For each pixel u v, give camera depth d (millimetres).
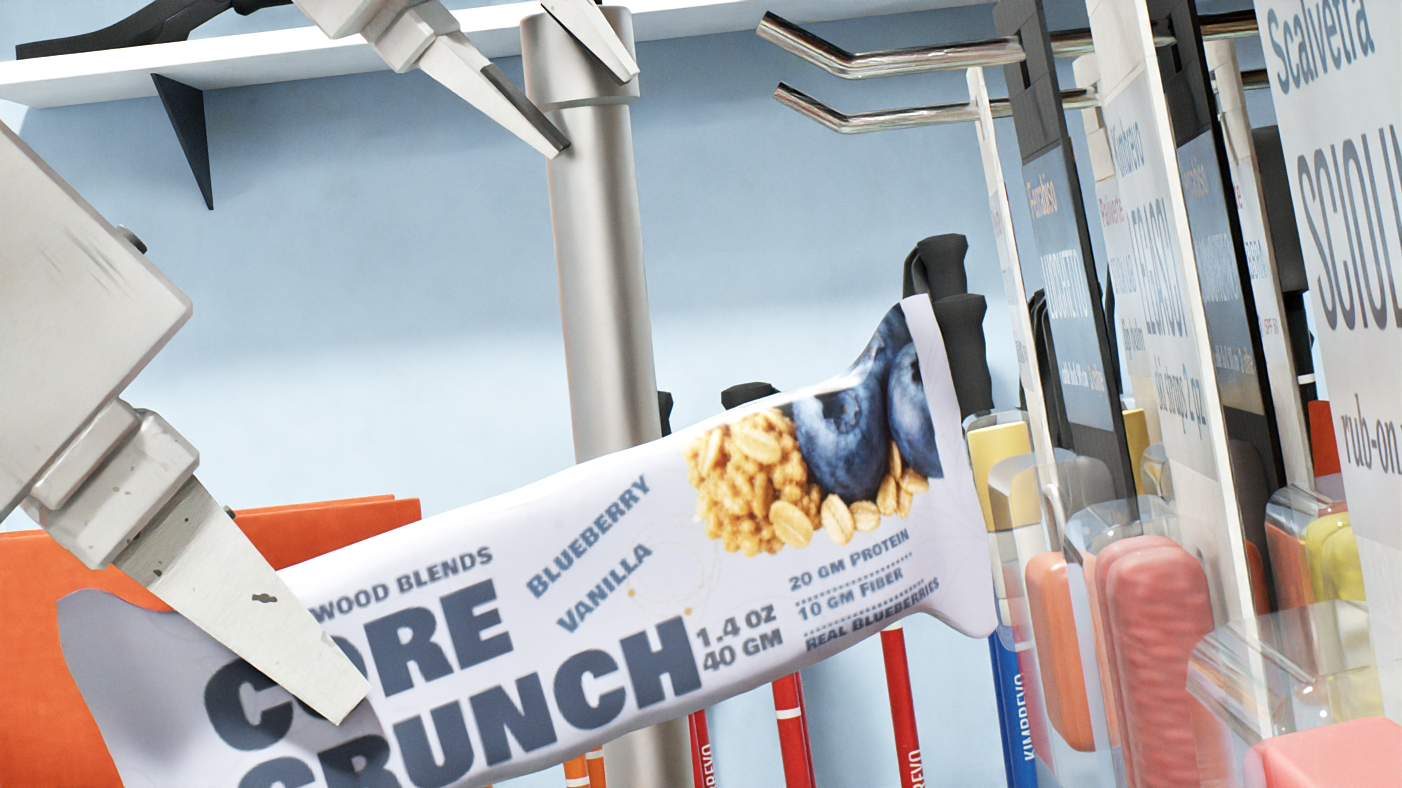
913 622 2686
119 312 494
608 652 534
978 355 2415
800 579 543
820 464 545
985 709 2672
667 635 537
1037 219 738
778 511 543
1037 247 749
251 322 2788
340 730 521
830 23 2731
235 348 2789
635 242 920
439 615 526
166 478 499
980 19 2712
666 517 537
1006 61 711
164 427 500
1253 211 874
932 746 2676
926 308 559
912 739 2420
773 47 2737
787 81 2734
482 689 528
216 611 508
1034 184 731
